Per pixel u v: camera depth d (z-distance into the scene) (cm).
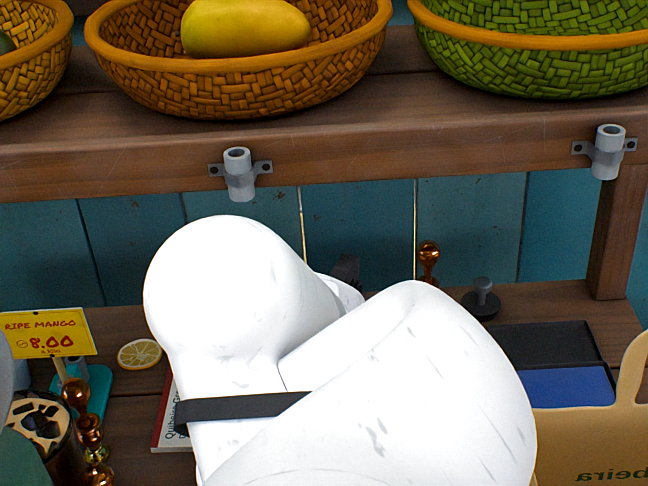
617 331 90.4
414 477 22.2
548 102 60.5
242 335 36.2
